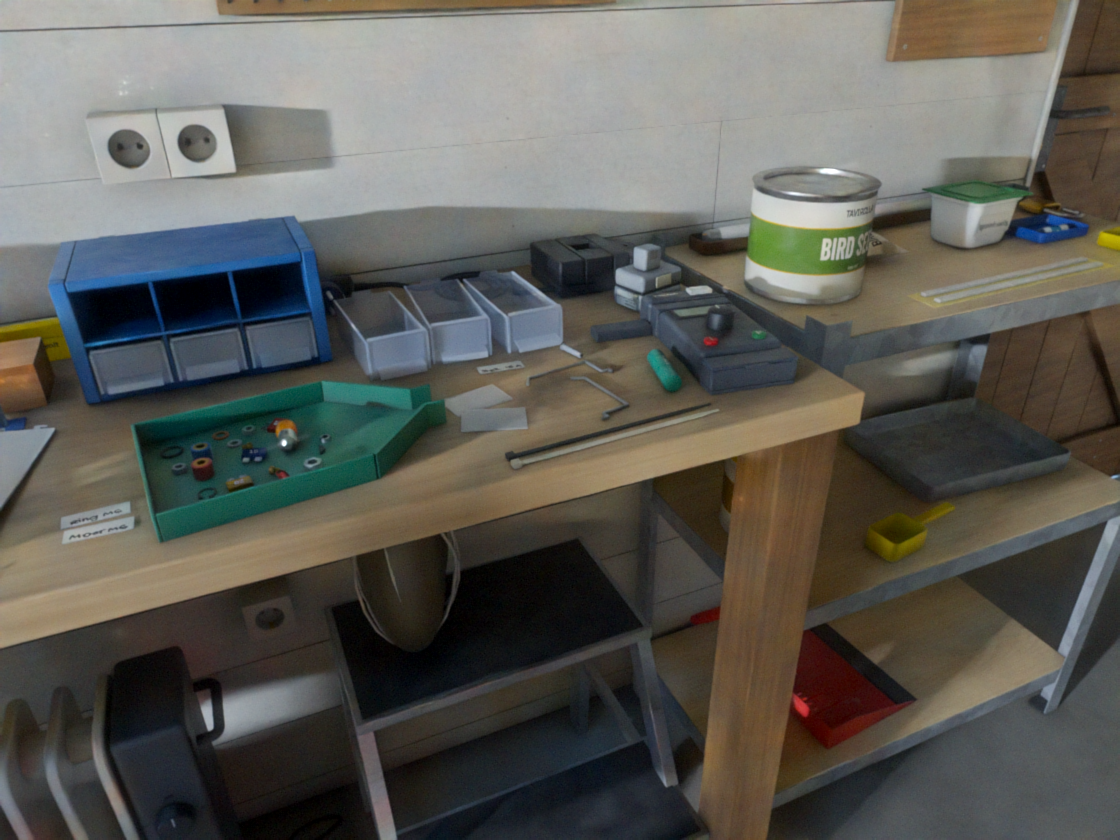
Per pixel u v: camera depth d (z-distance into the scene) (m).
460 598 1.215
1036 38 1.297
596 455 0.686
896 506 1.304
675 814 1.144
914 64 1.244
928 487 1.294
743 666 0.950
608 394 0.784
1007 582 1.893
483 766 1.474
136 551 0.580
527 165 1.067
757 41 1.121
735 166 1.196
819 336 0.889
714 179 1.192
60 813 0.899
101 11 0.817
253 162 0.934
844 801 1.403
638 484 1.401
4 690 1.099
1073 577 1.905
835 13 1.151
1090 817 1.372
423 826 1.132
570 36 1.016
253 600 1.153
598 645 1.130
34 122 0.835
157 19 0.838
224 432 0.719
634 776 1.198
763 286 1.002
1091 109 1.453
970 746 1.499
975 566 1.221
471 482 0.653
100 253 0.798
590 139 1.087
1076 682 1.628
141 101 0.864
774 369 0.783
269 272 0.925
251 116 0.913
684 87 1.108
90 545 0.587
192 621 1.168
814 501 0.847
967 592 1.687
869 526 1.200
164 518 0.581
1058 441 2.048
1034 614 1.799
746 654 0.938
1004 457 1.423
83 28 0.821
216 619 1.183
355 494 0.640
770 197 0.953
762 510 0.845
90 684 1.147
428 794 1.425
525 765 1.475
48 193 0.867
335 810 1.400
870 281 1.052
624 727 1.300
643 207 1.165
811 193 0.922
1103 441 2.107
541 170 1.078
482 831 1.125
